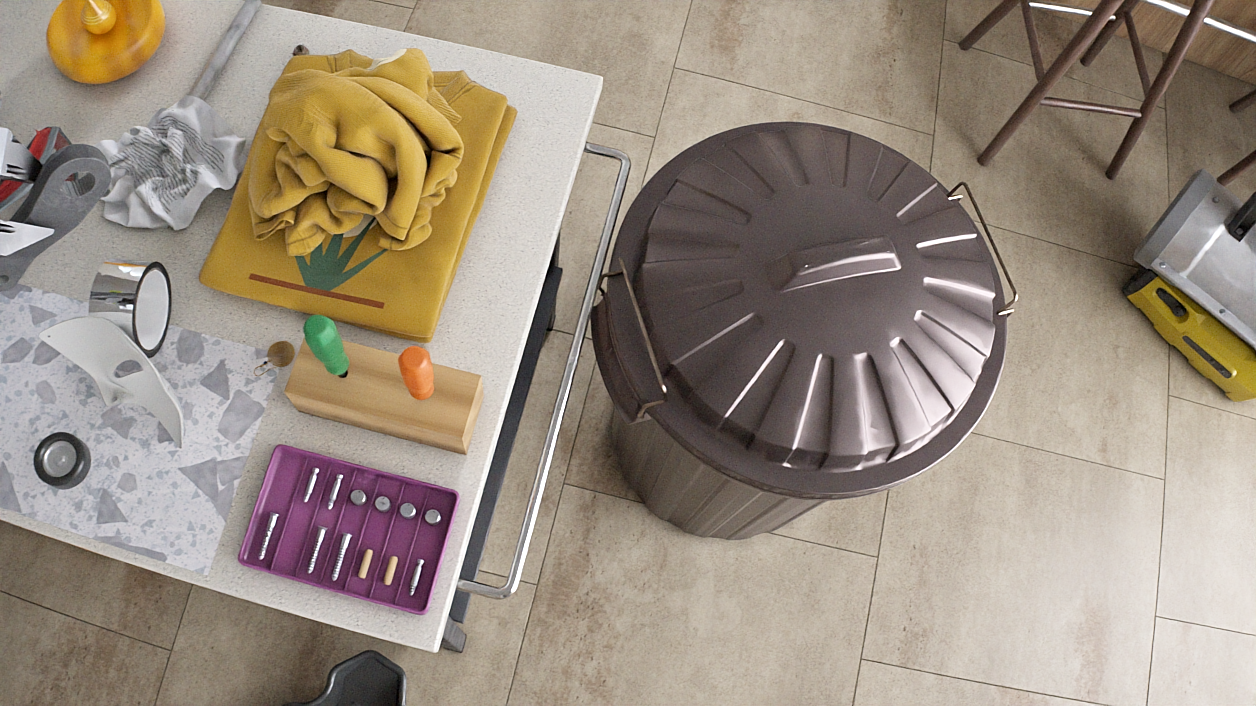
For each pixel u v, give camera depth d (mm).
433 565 1017
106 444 1027
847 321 1177
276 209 1055
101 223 1119
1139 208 2180
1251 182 2249
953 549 1855
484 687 1691
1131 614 1838
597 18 2216
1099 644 1811
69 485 975
